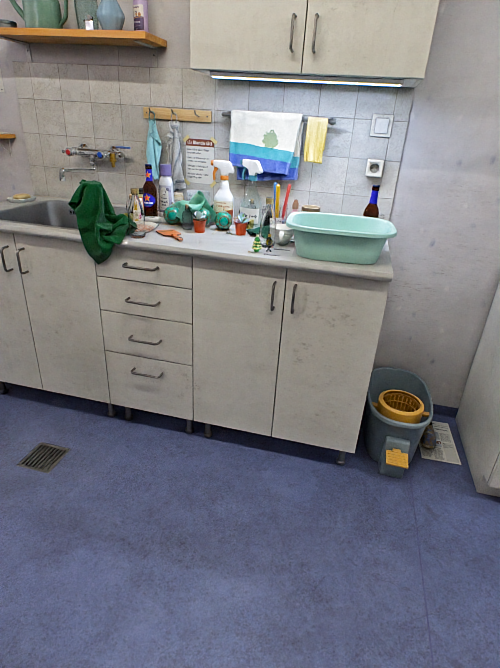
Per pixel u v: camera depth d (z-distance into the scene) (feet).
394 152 5.785
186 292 5.294
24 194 6.765
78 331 5.951
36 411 6.746
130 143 6.576
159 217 6.040
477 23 5.044
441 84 5.371
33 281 5.774
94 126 6.598
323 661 3.832
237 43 4.763
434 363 6.933
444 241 6.129
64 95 6.508
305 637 4.003
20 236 5.523
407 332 6.823
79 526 4.929
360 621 4.162
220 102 6.035
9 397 7.029
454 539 5.066
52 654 3.758
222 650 3.864
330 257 4.750
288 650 3.896
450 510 5.453
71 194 7.168
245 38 4.725
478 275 6.213
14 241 5.582
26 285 5.830
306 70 4.715
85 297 5.683
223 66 4.890
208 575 4.491
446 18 5.092
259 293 5.069
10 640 3.837
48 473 5.616
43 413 6.712
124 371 6.057
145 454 6.033
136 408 6.298
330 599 4.338
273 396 5.636
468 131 5.510
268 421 5.827
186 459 5.992
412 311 6.662
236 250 4.981
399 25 4.359
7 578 4.338
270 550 4.795
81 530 4.883
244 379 5.632
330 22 4.484
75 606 4.132
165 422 6.688
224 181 5.899
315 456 6.198
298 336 5.184
